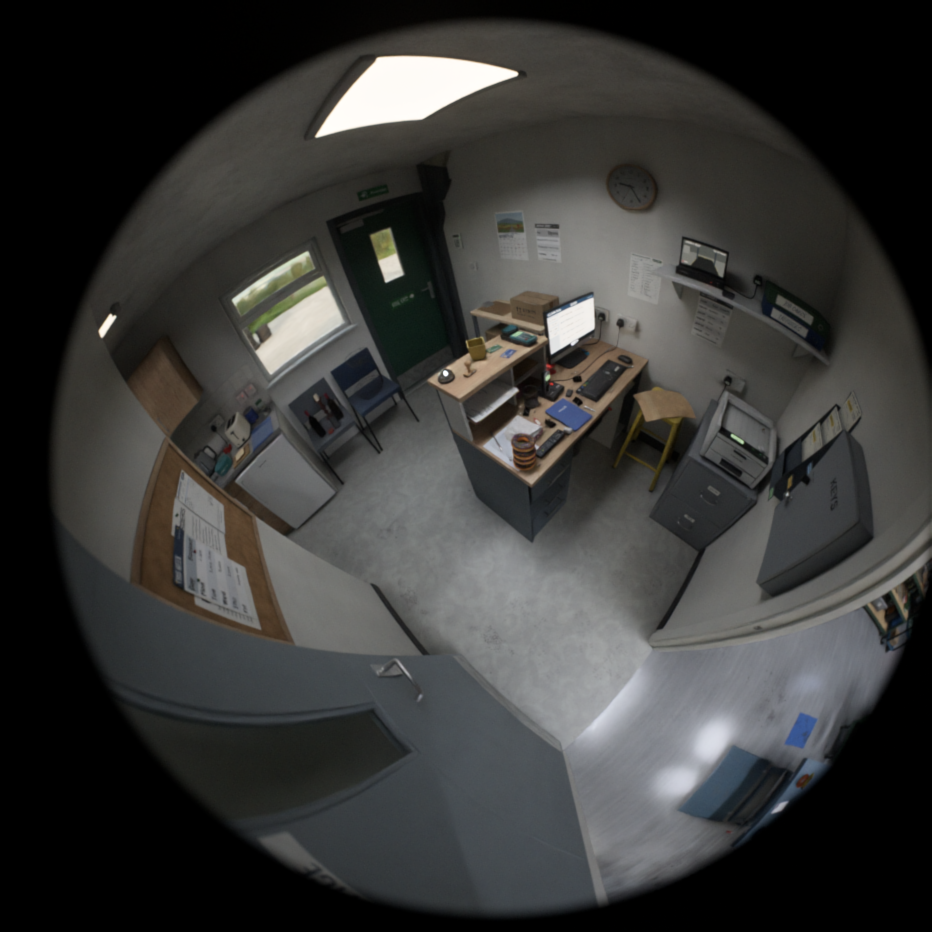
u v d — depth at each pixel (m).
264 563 0.671
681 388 1.566
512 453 1.303
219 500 0.616
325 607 0.893
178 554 0.304
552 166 0.983
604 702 1.121
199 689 0.105
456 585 1.703
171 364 0.841
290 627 0.589
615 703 1.101
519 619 1.520
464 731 0.579
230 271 1.003
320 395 2.143
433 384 1.253
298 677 0.306
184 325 0.908
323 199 1.165
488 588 1.666
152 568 0.202
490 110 0.525
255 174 0.334
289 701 0.238
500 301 2.210
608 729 1.006
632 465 2.037
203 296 0.929
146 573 0.178
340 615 0.955
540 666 1.328
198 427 1.374
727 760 0.549
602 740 0.969
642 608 1.416
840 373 0.388
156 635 0.091
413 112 0.399
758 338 0.916
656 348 1.527
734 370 1.165
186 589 0.276
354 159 0.783
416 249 2.131
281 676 0.270
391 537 1.977
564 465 1.372
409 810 0.174
